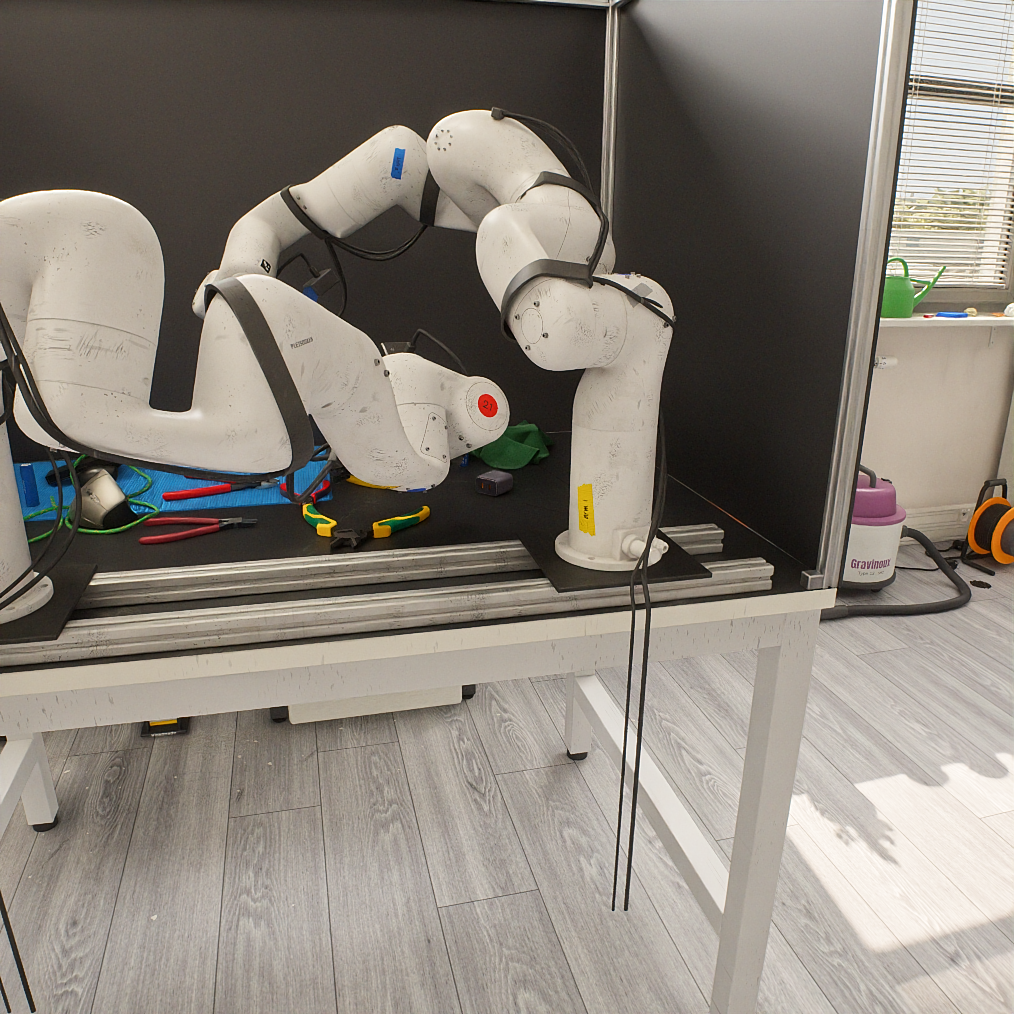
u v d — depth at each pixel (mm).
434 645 856
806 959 1357
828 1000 1279
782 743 1028
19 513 800
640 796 1466
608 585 880
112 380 531
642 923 1436
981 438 3186
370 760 1888
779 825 1073
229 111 1364
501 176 933
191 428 553
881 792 1775
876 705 2109
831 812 1715
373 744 1948
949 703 2114
